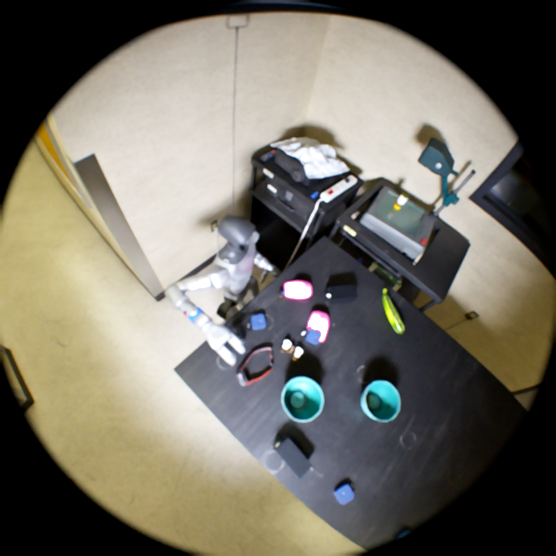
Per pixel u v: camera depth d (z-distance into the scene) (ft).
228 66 3.553
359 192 6.485
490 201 4.457
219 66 3.445
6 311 5.898
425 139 4.577
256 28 3.319
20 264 6.640
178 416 5.556
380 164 5.598
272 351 3.673
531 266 4.435
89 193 3.384
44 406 5.065
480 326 6.253
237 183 5.948
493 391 3.817
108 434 5.109
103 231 5.895
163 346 6.266
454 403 3.645
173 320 6.626
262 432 3.143
